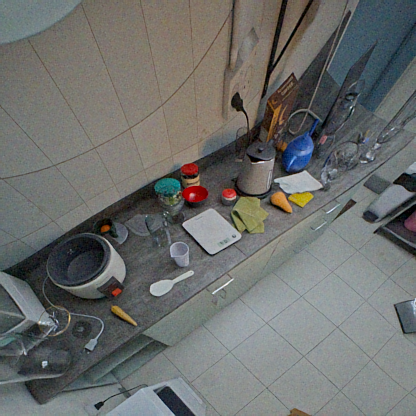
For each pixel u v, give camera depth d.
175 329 1.265
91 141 0.707
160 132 0.809
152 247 0.948
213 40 0.806
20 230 0.773
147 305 0.875
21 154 0.659
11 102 0.624
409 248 1.984
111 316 0.862
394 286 1.874
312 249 1.968
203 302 1.167
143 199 1.024
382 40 1.625
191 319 1.316
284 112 1.019
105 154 0.748
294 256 1.947
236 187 1.024
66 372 0.801
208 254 0.940
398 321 1.783
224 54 0.841
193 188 0.990
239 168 1.085
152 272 0.915
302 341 1.736
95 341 0.820
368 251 1.972
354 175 1.076
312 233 1.525
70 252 0.824
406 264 1.937
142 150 0.814
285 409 1.596
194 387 1.641
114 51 0.674
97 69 0.665
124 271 0.868
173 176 1.016
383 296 1.846
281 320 1.784
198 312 1.283
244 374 1.665
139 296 0.886
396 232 1.873
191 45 0.770
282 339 1.741
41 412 0.762
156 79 0.737
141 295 0.887
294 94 1.000
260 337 1.744
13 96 0.622
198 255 0.938
